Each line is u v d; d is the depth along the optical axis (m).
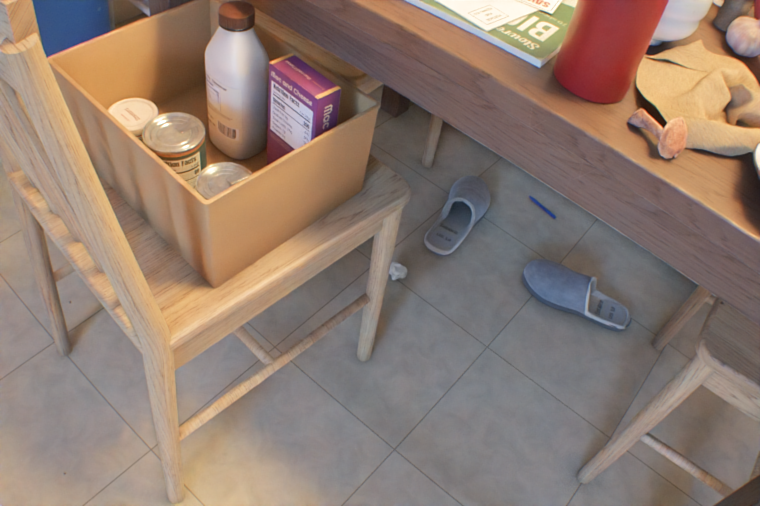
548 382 1.262
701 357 0.798
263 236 0.764
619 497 1.112
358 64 0.765
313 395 1.177
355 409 1.169
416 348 1.276
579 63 0.576
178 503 1.006
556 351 1.315
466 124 0.704
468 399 1.214
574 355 1.314
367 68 0.758
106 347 1.177
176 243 0.763
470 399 1.214
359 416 1.161
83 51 0.799
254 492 1.039
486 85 0.608
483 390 1.231
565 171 0.648
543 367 1.284
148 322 0.643
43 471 1.000
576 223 1.581
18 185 0.818
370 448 1.122
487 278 1.422
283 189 0.735
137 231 0.794
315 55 1.107
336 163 0.793
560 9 0.701
